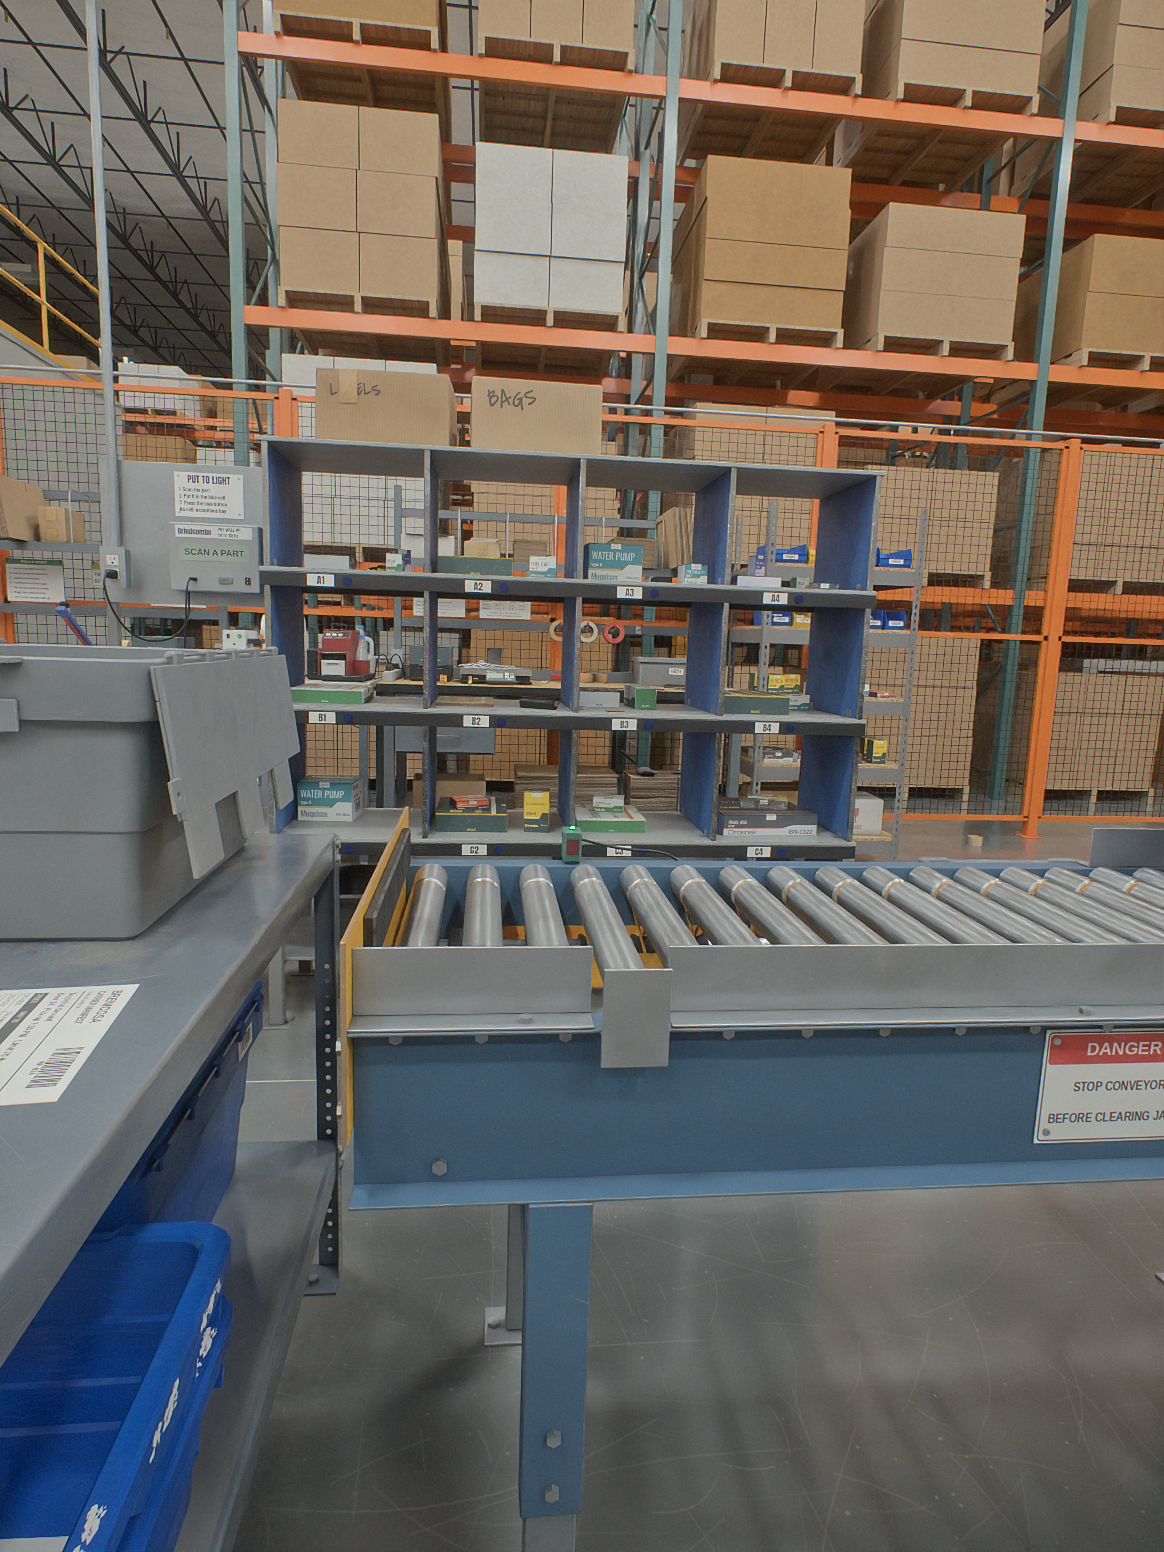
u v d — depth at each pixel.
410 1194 0.803
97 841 0.910
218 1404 1.021
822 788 2.873
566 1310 0.818
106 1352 0.892
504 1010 0.800
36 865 0.910
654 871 1.360
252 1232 1.314
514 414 2.437
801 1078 0.848
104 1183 0.581
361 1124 0.807
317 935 1.506
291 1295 1.192
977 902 1.215
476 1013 0.798
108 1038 0.721
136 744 0.893
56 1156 0.559
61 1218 0.521
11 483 4.238
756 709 2.662
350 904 2.589
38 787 0.887
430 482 2.424
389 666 4.398
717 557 2.601
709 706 2.666
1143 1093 0.890
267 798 4.276
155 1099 0.670
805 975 0.827
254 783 1.136
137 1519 0.682
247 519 2.723
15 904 0.918
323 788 2.695
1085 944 0.854
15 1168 0.546
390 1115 0.808
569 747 2.623
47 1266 0.505
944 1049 0.860
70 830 0.901
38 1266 0.495
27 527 4.338
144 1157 0.967
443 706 2.567
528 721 2.503
